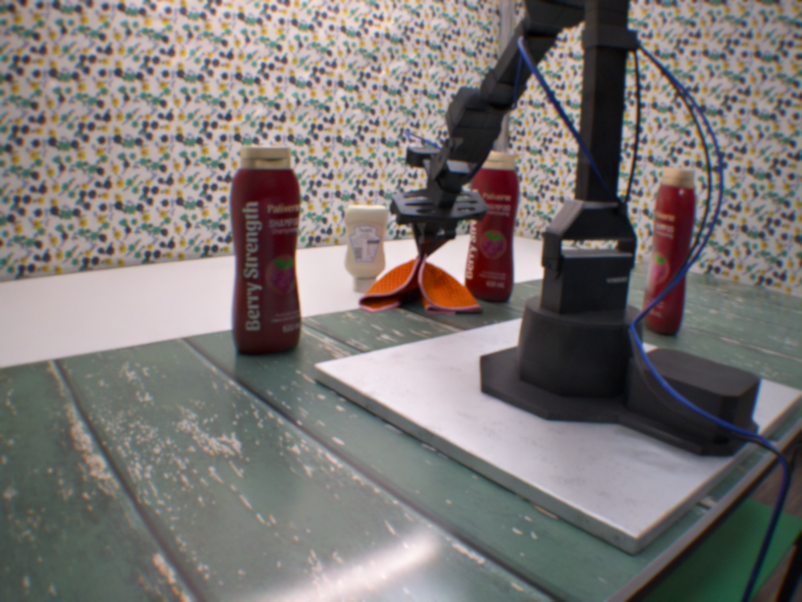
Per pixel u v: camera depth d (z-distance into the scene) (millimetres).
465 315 949
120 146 1144
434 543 397
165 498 426
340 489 458
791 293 1224
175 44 1162
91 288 1010
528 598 343
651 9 1376
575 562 377
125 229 1191
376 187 1576
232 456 496
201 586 337
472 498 453
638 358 521
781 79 1161
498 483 473
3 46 942
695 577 1064
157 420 549
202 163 1267
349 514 426
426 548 391
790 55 1132
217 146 1280
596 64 547
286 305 738
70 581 322
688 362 553
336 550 384
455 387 622
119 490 428
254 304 717
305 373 687
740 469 491
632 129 1485
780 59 1153
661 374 521
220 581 344
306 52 1358
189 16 1164
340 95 1444
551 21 626
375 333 842
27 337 742
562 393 584
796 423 584
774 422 553
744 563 1091
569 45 1585
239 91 1280
